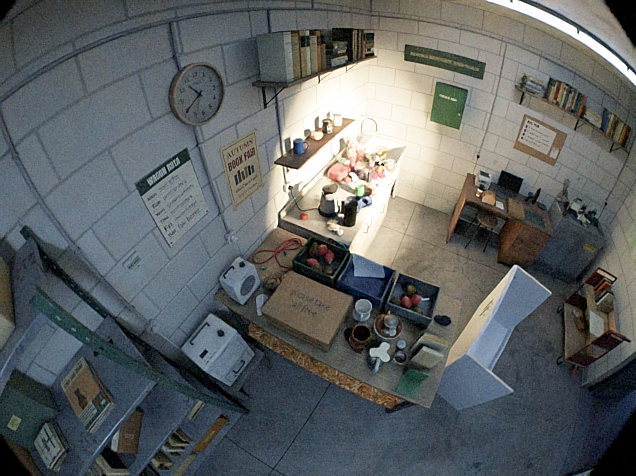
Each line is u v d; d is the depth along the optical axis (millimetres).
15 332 278
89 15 410
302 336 1326
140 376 722
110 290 897
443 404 1664
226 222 1500
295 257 1678
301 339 1377
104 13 454
